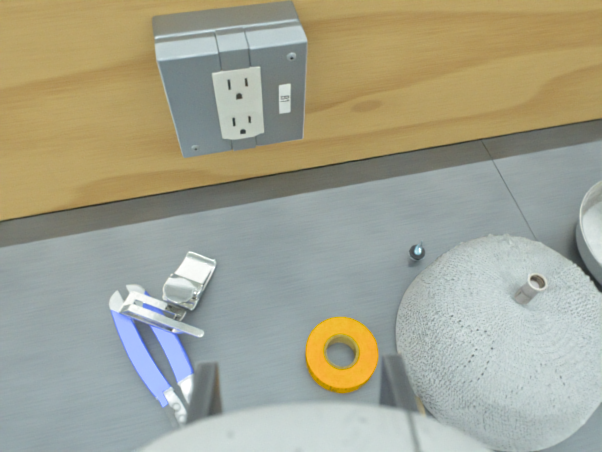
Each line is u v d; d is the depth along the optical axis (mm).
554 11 452
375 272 493
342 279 488
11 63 367
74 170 473
